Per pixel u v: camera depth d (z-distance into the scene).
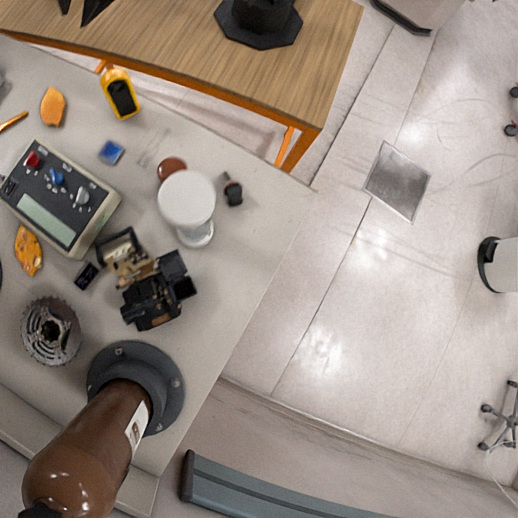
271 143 1.456
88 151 0.461
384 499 0.767
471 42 1.794
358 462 1.035
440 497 0.940
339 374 1.421
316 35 0.610
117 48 0.539
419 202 1.559
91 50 0.544
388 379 1.458
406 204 1.544
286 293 1.412
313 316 1.423
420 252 1.538
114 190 0.464
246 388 1.347
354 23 0.632
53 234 0.398
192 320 0.468
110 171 0.465
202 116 1.416
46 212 0.398
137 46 0.546
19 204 0.392
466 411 1.526
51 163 0.404
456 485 1.185
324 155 1.491
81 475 0.178
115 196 0.427
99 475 0.190
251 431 0.899
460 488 1.153
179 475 0.500
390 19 1.668
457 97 1.692
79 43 0.528
